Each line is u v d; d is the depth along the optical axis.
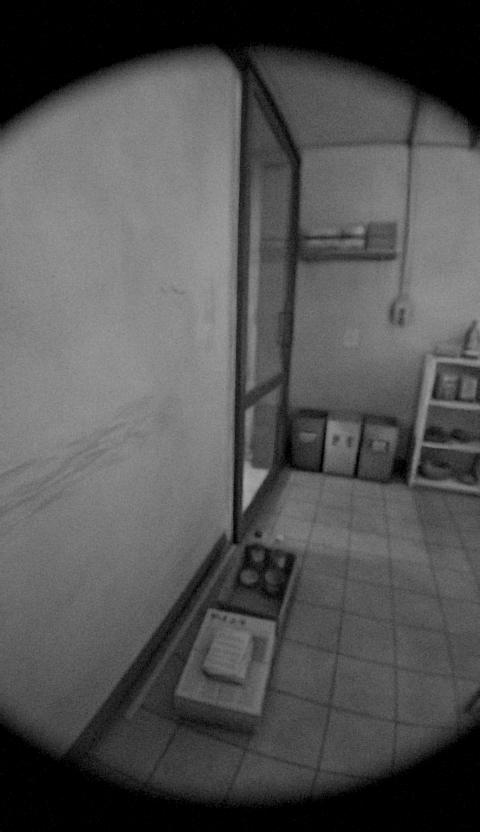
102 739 0.786
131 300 0.762
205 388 1.206
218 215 1.123
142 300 0.801
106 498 0.766
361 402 2.494
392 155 1.959
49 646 0.627
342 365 2.466
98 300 0.664
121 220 0.687
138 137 0.681
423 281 2.128
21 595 0.559
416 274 2.131
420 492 2.208
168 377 0.959
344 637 1.151
